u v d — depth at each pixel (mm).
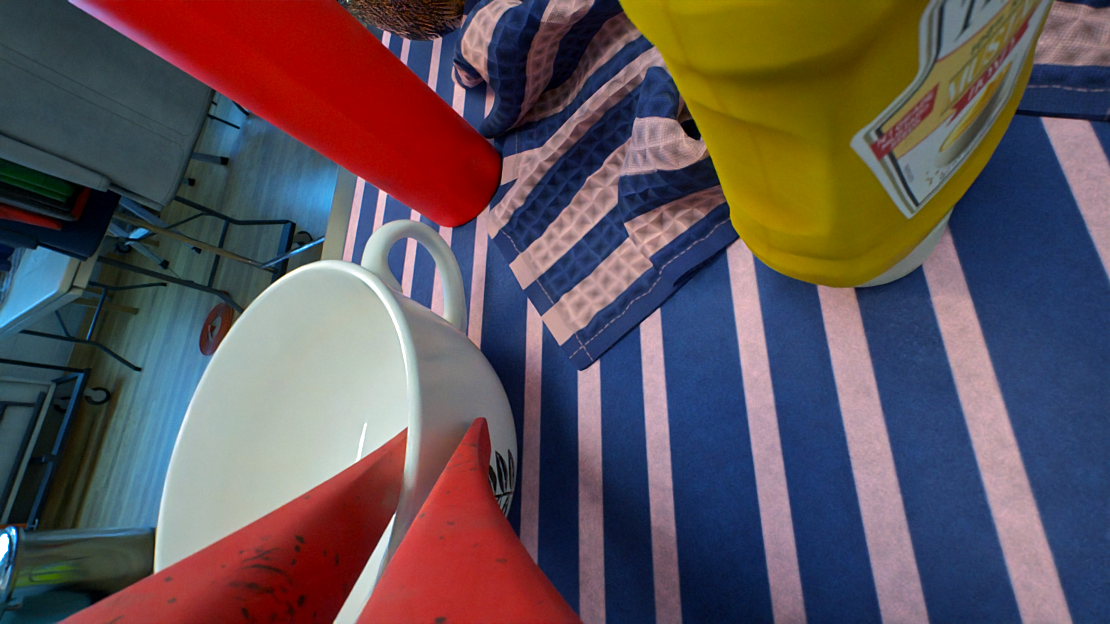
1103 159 123
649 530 156
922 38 53
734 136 80
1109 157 122
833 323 145
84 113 1053
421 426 117
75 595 1888
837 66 50
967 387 124
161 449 2413
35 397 3032
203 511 180
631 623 150
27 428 2953
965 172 98
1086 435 110
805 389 144
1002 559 111
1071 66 130
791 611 130
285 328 193
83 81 1054
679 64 64
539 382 197
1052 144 129
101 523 2535
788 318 152
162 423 2499
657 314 177
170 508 174
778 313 154
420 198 227
